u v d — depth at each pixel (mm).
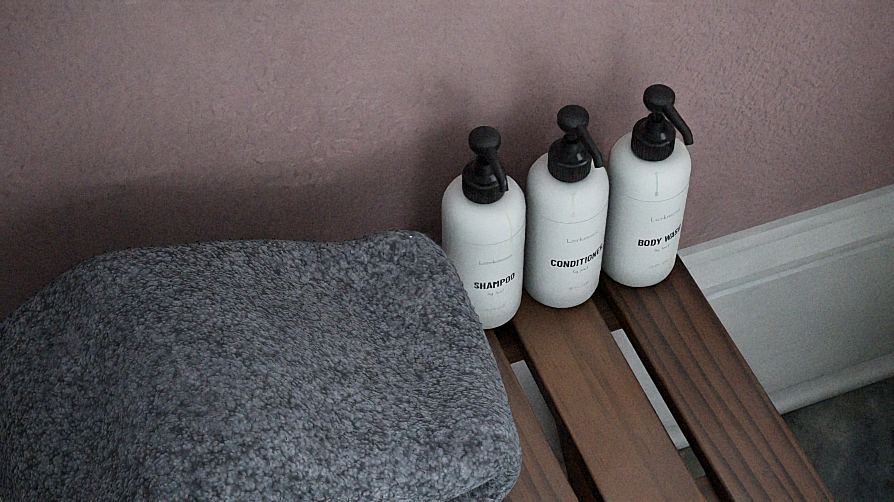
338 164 1092
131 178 1025
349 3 980
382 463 856
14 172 981
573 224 1047
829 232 1390
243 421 829
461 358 944
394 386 912
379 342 944
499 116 1119
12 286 1061
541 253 1081
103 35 925
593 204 1040
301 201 1107
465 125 1112
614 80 1137
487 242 1031
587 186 1037
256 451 819
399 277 987
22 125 954
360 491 837
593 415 1065
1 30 894
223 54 972
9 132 955
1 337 924
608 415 1064
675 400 1073
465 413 893
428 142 1111
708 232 1342
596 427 1058
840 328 1525
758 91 1214
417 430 880
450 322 966
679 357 1098
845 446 1554
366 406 887
